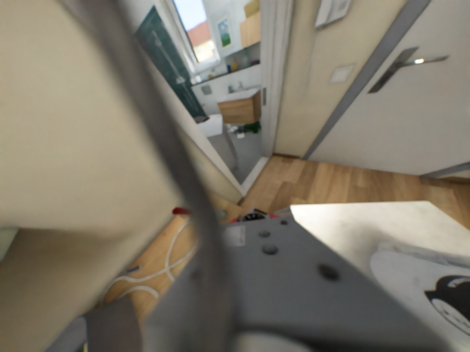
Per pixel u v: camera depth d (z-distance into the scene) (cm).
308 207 37.3
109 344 20.7
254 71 143.6
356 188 100.8
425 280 18.2
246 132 227.7
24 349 23.0
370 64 52.3
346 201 96.4
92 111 17.2
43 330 24.3
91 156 19.2
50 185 17.0
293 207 38.7
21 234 16.8
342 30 48.0
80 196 20.1
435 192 83.5
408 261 21.3
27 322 21.6
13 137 13.4
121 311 25.7
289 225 8.0
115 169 22.6
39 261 19.4
